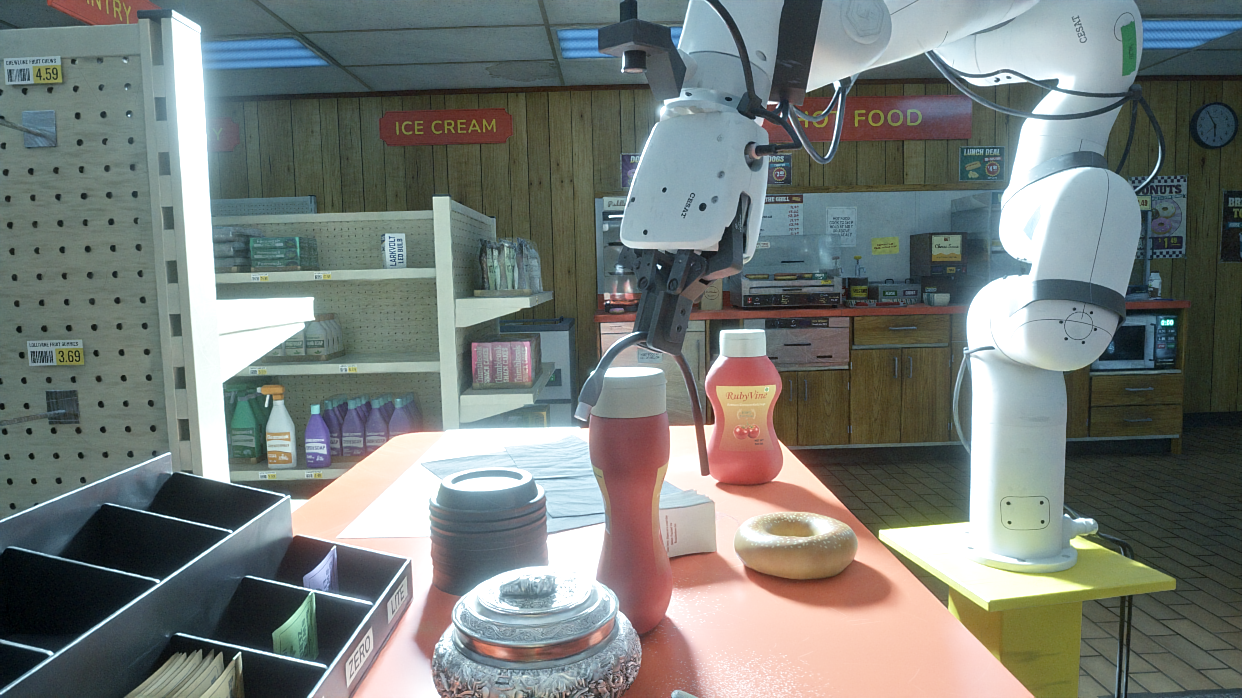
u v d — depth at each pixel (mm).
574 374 4822
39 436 749
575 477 946
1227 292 5049
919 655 492
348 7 3388
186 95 724
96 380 745
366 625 487
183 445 737
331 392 2813
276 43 3834
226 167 4954
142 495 552
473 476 667
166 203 716
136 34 712
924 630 526
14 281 735
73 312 738
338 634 513
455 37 3864
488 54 4178
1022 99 4931
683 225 533
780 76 564
